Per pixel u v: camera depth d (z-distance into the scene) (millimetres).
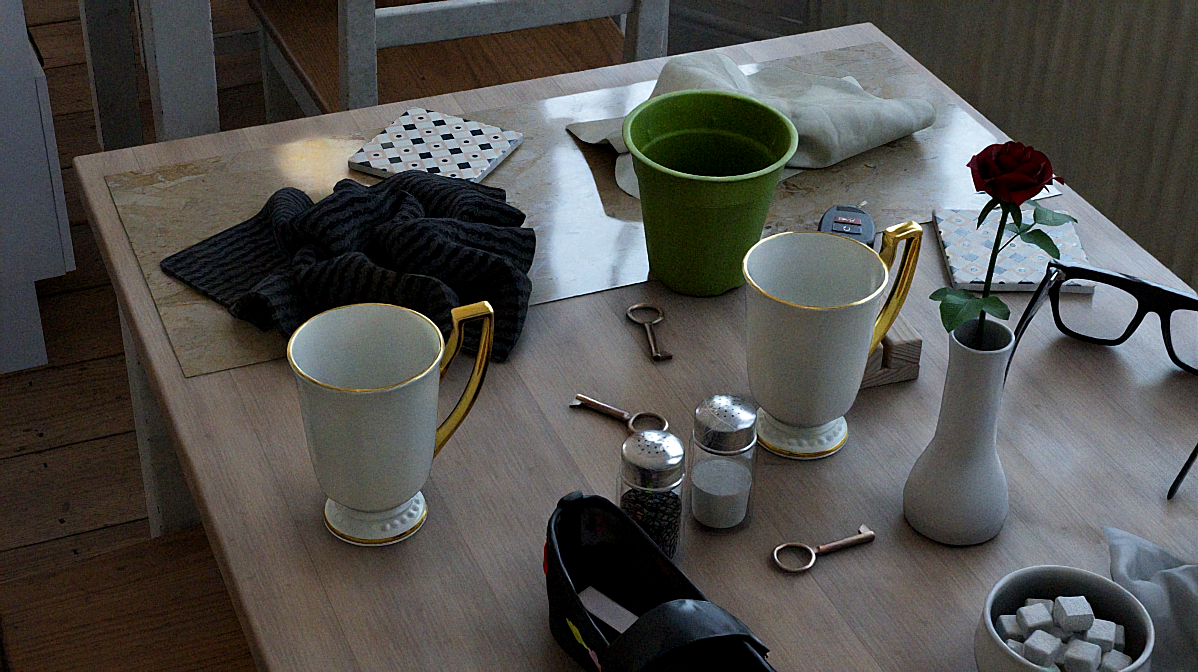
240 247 1369
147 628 1479
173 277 1343
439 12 2080
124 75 2919
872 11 2583
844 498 1158
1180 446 1206
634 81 1604
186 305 1315
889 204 1443
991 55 2335
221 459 1178
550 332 1297
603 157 1495
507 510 1143
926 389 1251
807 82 1582
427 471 1107
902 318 1261
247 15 3432
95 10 2844
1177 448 1204
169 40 2265
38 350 2527
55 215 2435
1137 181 2115
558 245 1387
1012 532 1134
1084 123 2184
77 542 2252
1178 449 1203
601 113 1555
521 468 1176
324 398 1046
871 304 1123
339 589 1083
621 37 2346
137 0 3162
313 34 2338
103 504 2310
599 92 1585
